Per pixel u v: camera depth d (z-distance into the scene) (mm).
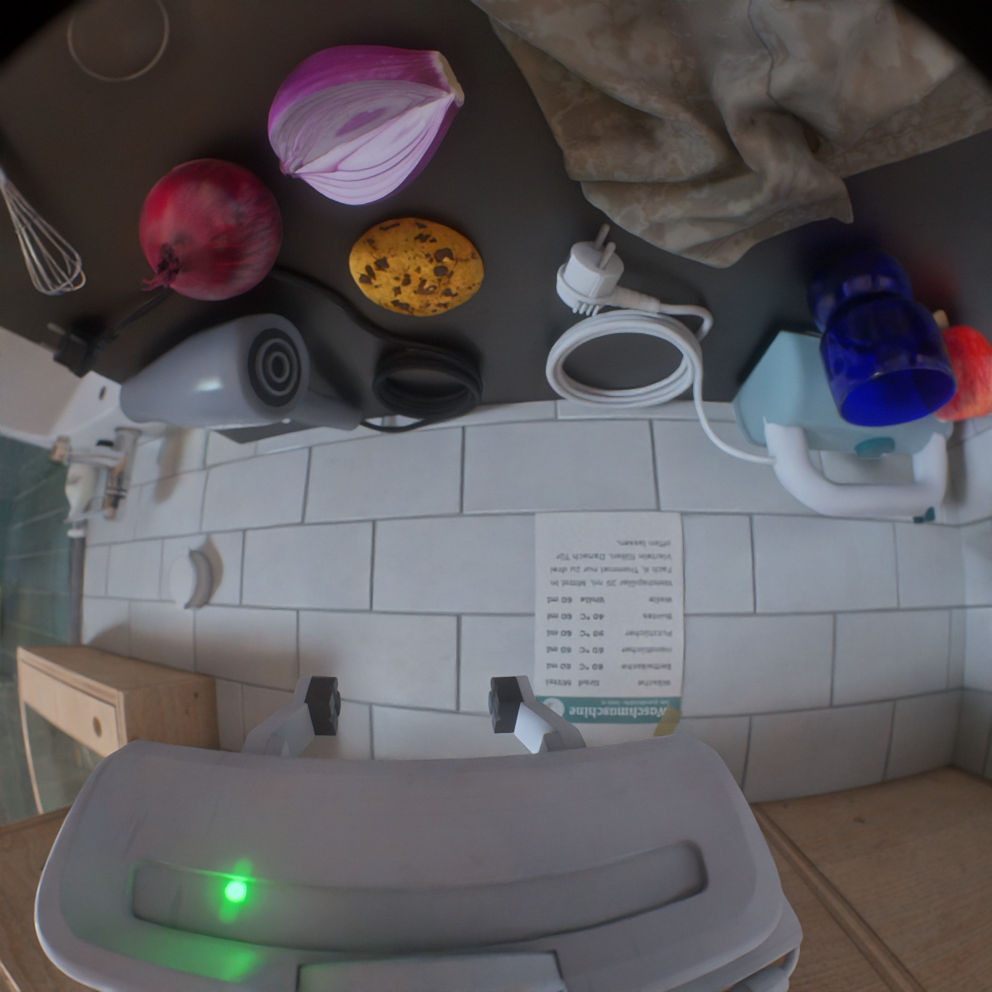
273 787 87
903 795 243
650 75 72
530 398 395
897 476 309
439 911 68
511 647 389
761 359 261
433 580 410
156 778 79
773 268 174
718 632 348
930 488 220
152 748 87
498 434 408
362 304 246
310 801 86
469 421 416
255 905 61
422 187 151
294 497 456
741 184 108
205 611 476
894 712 293
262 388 234
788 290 188
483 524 404
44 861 136
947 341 139
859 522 320
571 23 55
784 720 325
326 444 454
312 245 183
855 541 320
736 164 101
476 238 190
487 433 411
